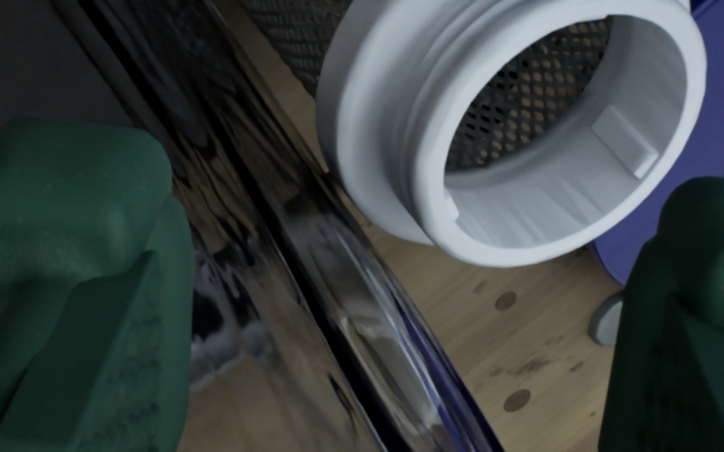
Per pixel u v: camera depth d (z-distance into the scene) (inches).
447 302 14.02
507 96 10.13
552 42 10.03
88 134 5.81
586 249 14.05
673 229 5.89
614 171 9.36
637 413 6.05
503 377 14.96
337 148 8.73
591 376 15.54
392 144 8.60
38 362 5.15
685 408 5.54
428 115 8.29
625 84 9.40
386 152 8.73
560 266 14.38
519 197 9.44
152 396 6.03
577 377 15.45
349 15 8.50
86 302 5.47
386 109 8.65
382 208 9.10
